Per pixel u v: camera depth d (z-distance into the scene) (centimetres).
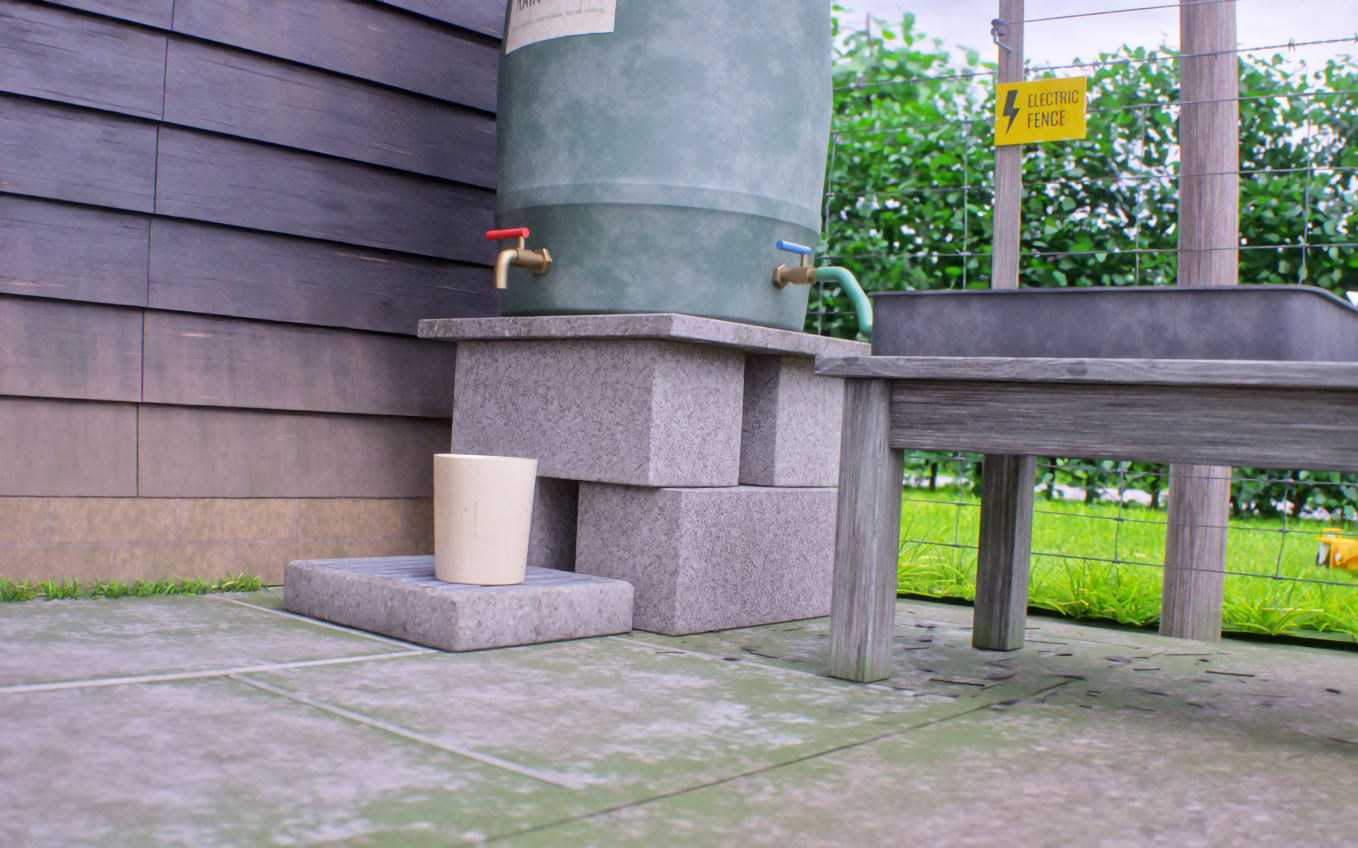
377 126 233.0
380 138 233.4
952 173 662.5
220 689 136.3
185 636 164.8
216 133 209.2
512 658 167.1
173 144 203.1
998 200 226.6
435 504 182.6
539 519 211.6
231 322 213.1
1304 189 574.5
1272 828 100.7
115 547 197.5
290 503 222.1
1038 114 221.5
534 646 177.1
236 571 214.3
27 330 185.8
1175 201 593.9
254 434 217.0
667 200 196.4
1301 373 127.0
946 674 170.4
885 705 148.9
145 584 195.6
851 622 163.0
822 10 212.2
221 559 212.1
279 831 91.0
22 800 91.0
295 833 90.9
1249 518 601.8
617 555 199.3
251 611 189.7
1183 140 214.1
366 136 231.0
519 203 206.3
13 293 182.9
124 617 175.1
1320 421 129.1
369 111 231.8
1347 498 506.0
